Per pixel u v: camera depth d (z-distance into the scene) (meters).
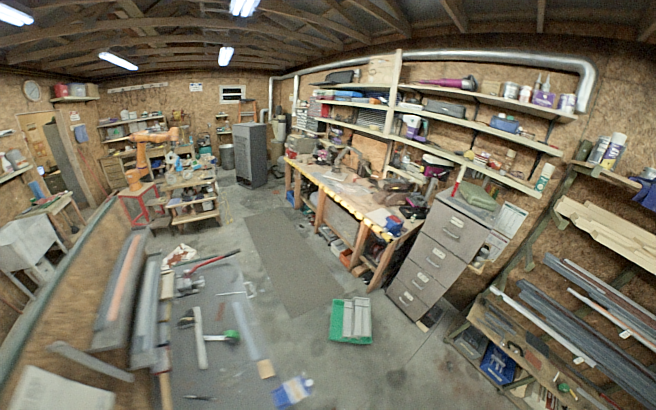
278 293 1.681
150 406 0.284
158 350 0.465
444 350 1.109
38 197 0.985
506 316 0.935
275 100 4.685
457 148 1.359
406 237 1.453
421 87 1.291
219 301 0.756
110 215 0.481
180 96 3.358
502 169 0.921
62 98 1.243
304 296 1.681
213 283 0.841
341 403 0.831
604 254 0.399
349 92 2.072
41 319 0.125
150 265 0.674
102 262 0.378
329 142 2.768
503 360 0.836
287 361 1.099
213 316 0.679
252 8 1.033
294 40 2.675
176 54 2.850
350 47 2.176
